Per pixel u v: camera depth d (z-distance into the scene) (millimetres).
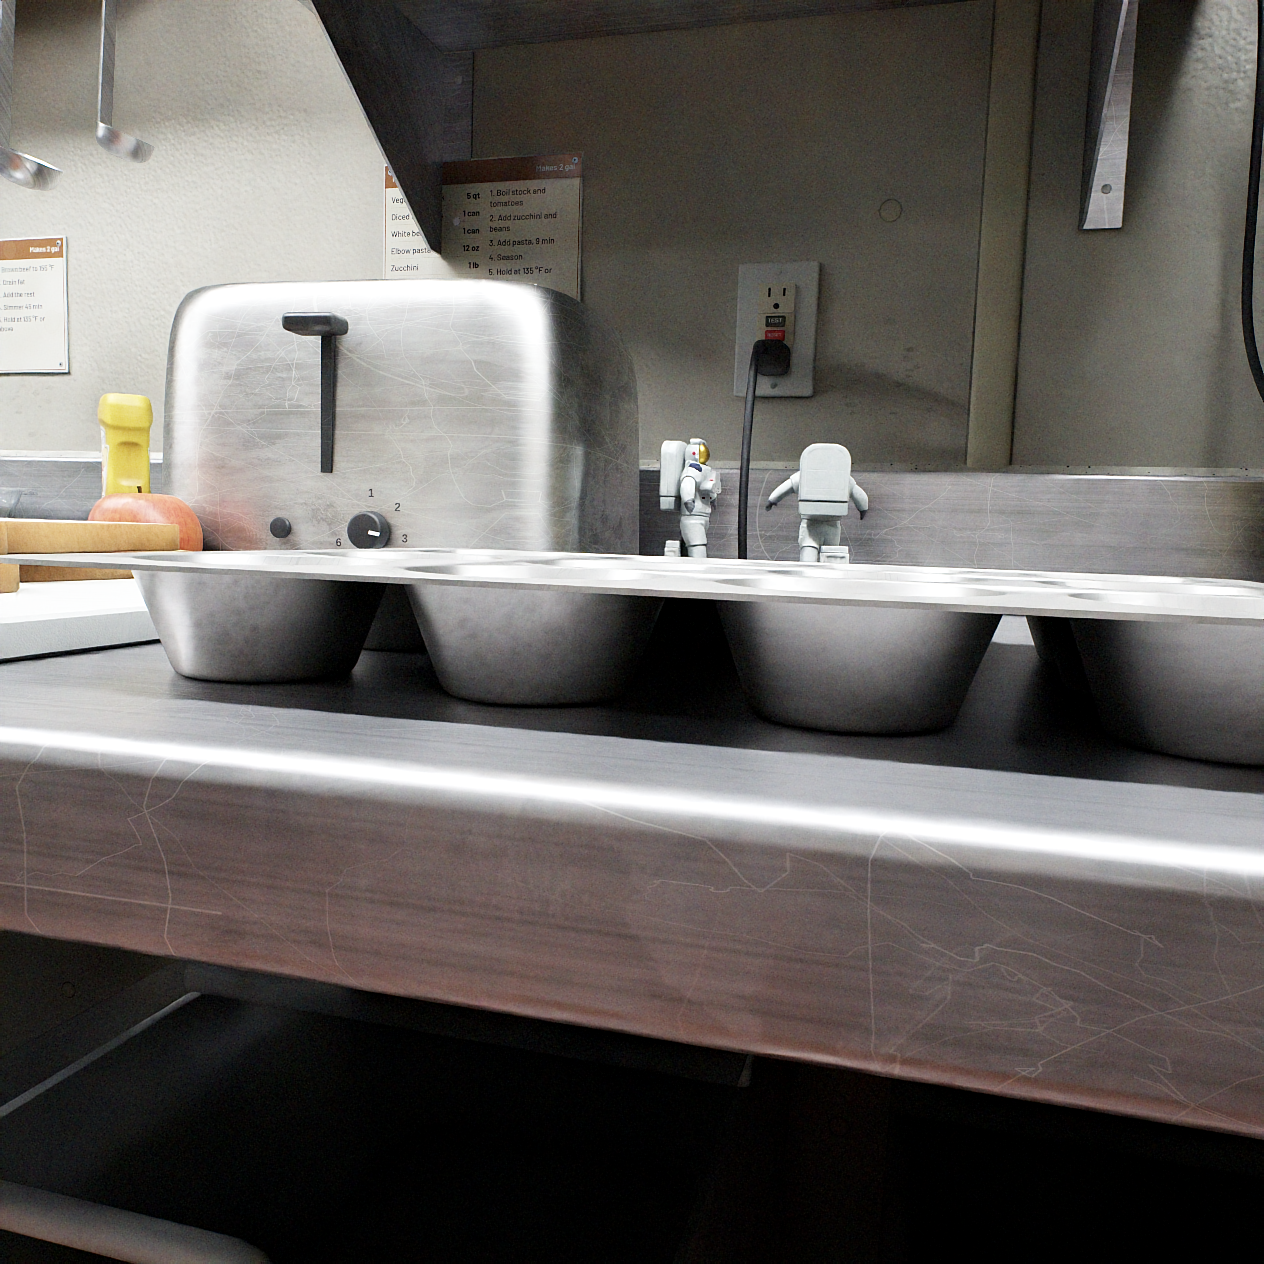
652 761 201
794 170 897
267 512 648
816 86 887
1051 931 160
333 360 631
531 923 183
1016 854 161
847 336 897
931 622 222
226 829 199
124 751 206
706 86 911
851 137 883
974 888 163
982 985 164
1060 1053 161
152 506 611
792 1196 978
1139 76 821
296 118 1019
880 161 878
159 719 226
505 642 248
